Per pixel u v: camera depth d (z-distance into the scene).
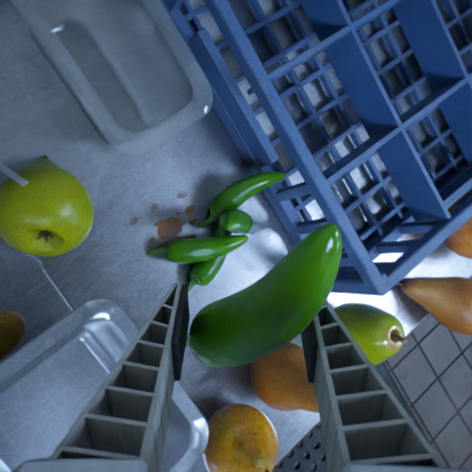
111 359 0.463
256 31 0.564
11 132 0.448
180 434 0.417
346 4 0.604
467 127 0.596
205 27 0.536
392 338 0.498
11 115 0.449
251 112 0.500
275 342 0.151
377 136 0.537
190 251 0.477
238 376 0.528
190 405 0.399
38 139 0.457
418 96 0.646
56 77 0.467
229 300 0.165
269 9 0.573
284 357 0.487
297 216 0.547
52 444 0.445
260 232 0.551
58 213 0.386
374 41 0.637
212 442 0.460
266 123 0.562
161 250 0.489
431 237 0.527
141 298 0.488
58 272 0.457
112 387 0.135
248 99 0.554
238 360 0.165
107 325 0.398
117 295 0.478
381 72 0.621
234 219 0.453
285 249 0.563
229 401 0.522
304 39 0.575
